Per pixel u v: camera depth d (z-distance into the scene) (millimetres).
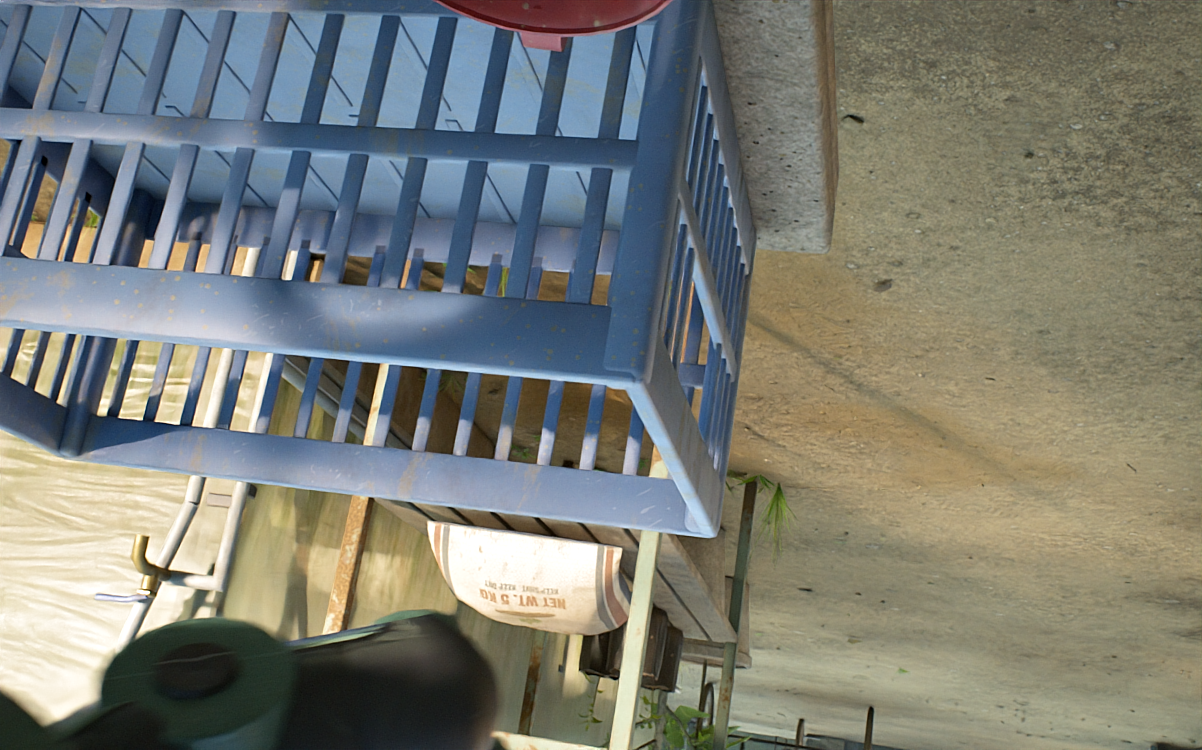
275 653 85
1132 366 2342
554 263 977
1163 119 1576
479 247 994
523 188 933
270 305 637
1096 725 7730
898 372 2557
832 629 5848
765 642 6619
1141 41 1440
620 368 591
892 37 1510
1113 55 1472
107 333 653
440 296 621
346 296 631
